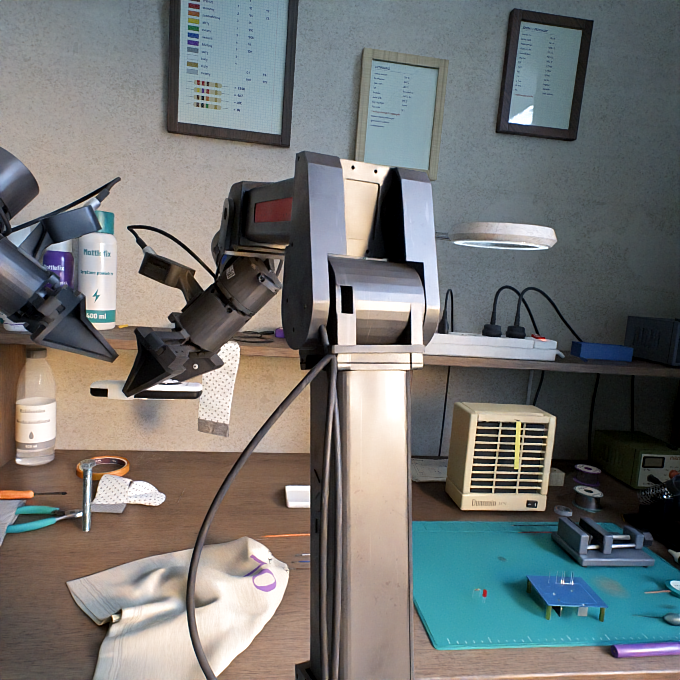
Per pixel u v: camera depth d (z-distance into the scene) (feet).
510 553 2.689
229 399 3.088
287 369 3.926
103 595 2.103
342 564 0.965
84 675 1.730
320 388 1.048
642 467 3.690
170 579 2.151
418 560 2.549
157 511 2.854
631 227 4.203
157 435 3.842
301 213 1.012
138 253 3.656
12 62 3.392
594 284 4.220
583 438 4.390
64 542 2.493
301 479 3.429
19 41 3.383
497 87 3.890
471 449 3.070
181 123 3.526
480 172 3.955
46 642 1.862
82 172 3.535
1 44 3.370
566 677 1.904
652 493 3.126
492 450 3.095
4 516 2.588
